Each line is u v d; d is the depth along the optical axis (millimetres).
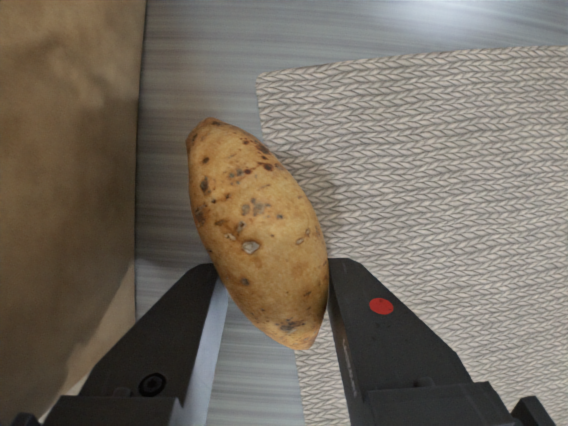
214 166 116
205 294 121
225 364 168
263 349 167
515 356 164
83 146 111
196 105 154
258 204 109
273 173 116
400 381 82
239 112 154
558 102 149
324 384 166
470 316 161
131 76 142
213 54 152
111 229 136
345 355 101
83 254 116
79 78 104
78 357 113
